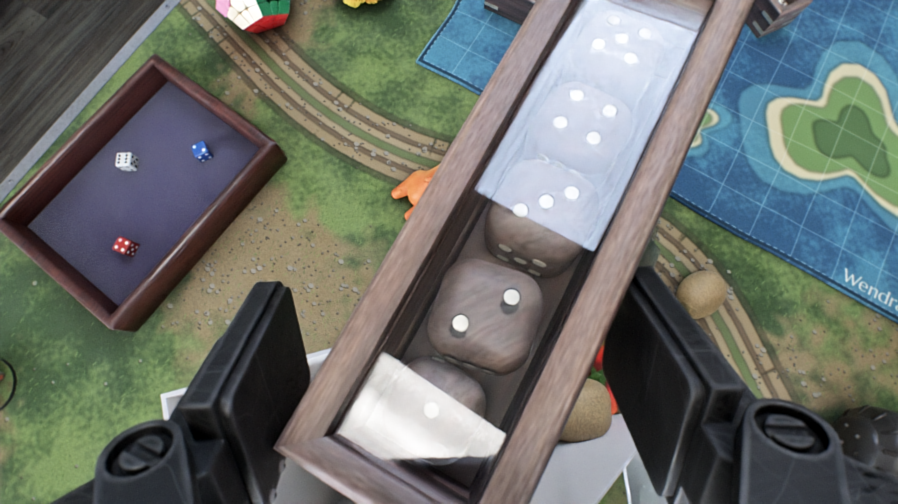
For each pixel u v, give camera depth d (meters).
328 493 0.352
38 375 0.489
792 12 0.547
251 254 0.519
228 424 0.078
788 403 0.072
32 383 0.488
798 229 0.520
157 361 0.493
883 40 0.577
